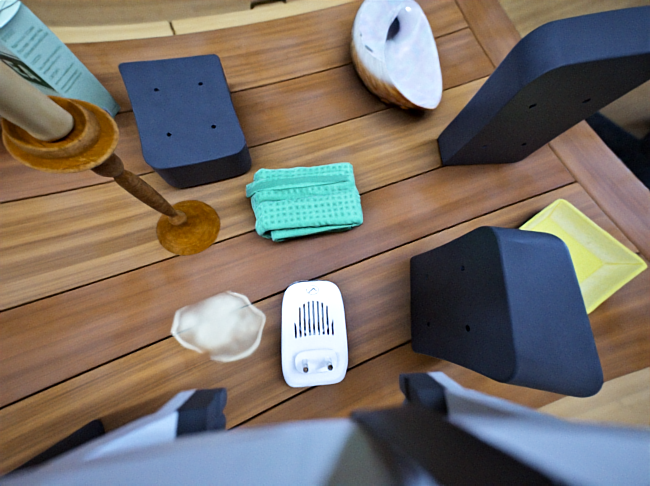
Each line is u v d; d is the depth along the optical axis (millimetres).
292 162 290
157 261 249
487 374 151
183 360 226
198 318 236
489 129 248
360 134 308
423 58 328
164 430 74
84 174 267
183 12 1288
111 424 212
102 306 234
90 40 673
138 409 216
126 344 227
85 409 214
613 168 318
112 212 258
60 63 233
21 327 227
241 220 266
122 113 289
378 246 270
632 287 279
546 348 137
